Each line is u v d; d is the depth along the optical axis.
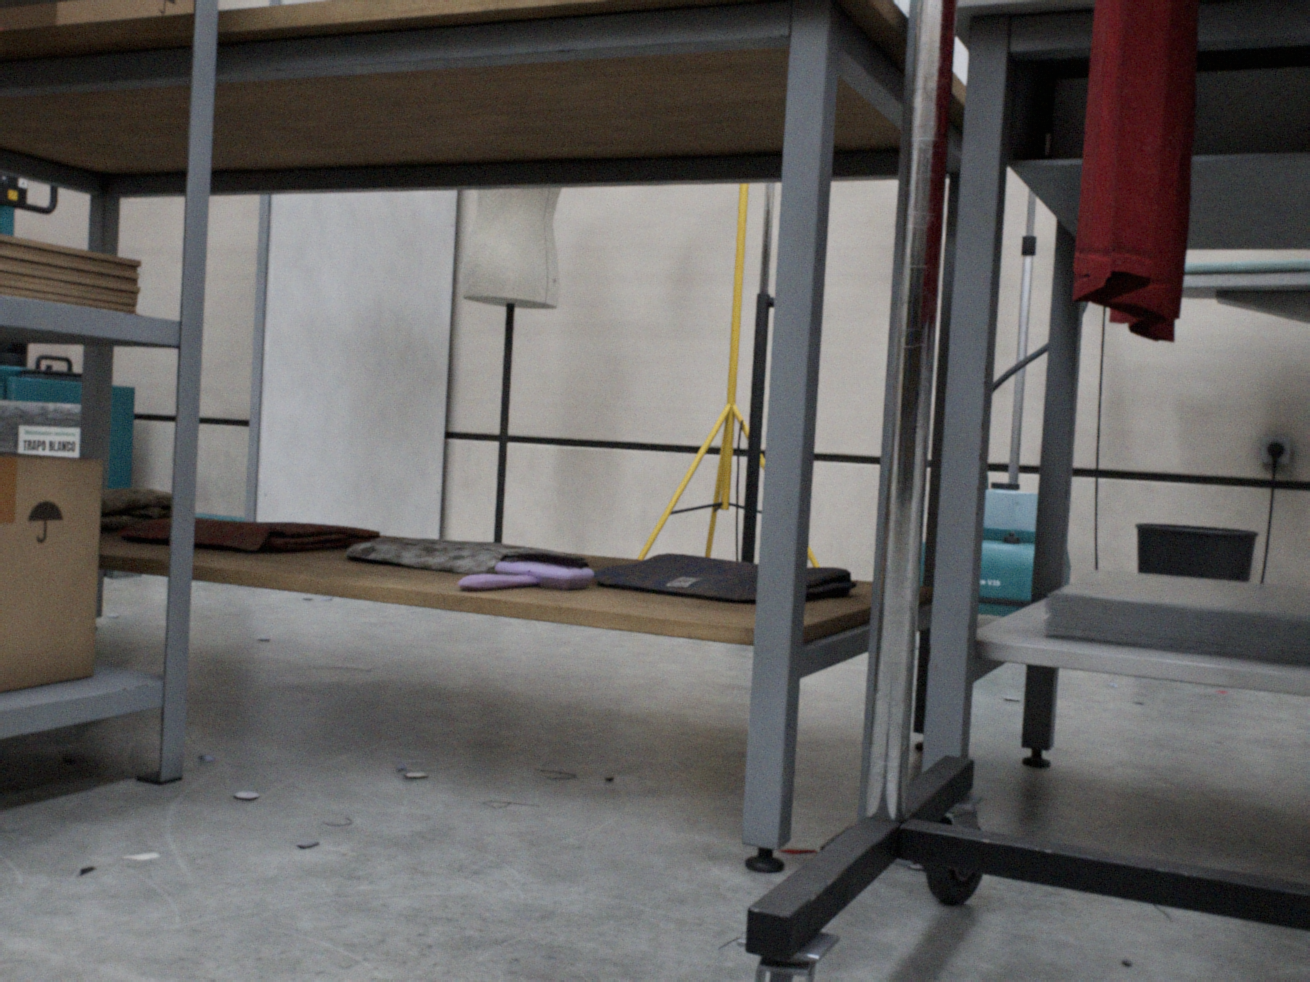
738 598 1.698
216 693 2.206
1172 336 1.249
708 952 1.201
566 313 4.585
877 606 1.526
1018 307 4.000
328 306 4.139
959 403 1.448
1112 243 0.904
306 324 4.054
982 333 1.438
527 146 2.216
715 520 4.193
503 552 1.939
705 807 1.682
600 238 4.532
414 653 2.712
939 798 1.255
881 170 2.094
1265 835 1.703
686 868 1.436
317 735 1.950
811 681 2.653
